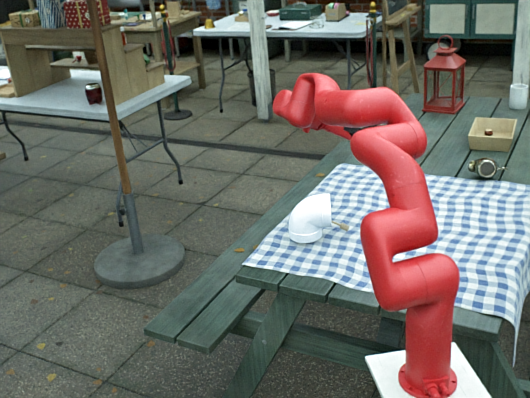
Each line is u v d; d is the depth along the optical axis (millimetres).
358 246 1889
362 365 2001
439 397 1307
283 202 2887
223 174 4385
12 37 3706
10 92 4017
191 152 4833
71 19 3436
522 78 4133
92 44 3423
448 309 1275
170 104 6064
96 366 2652
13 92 3917
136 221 3266
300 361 2559
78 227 3864
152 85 3785
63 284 3266
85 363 2677
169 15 5960
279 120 5319
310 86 1639
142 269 3201
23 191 4449
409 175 1278
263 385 2454
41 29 3560
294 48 7616
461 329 1517
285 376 2488
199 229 3679
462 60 2851
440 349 1311
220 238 3556
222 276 2368
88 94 3552
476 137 2441
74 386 2553
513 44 5881
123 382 2546
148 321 2906
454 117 2834
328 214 1860
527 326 2622
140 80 3683
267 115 5215
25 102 3779
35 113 3763
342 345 2009
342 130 1776
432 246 1849
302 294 1717
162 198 4127
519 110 2825
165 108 5936
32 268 3452
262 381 2475
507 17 5790
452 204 2074
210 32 5324
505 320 2670
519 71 4125
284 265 1831
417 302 1250
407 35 5086
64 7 3423
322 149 4631
